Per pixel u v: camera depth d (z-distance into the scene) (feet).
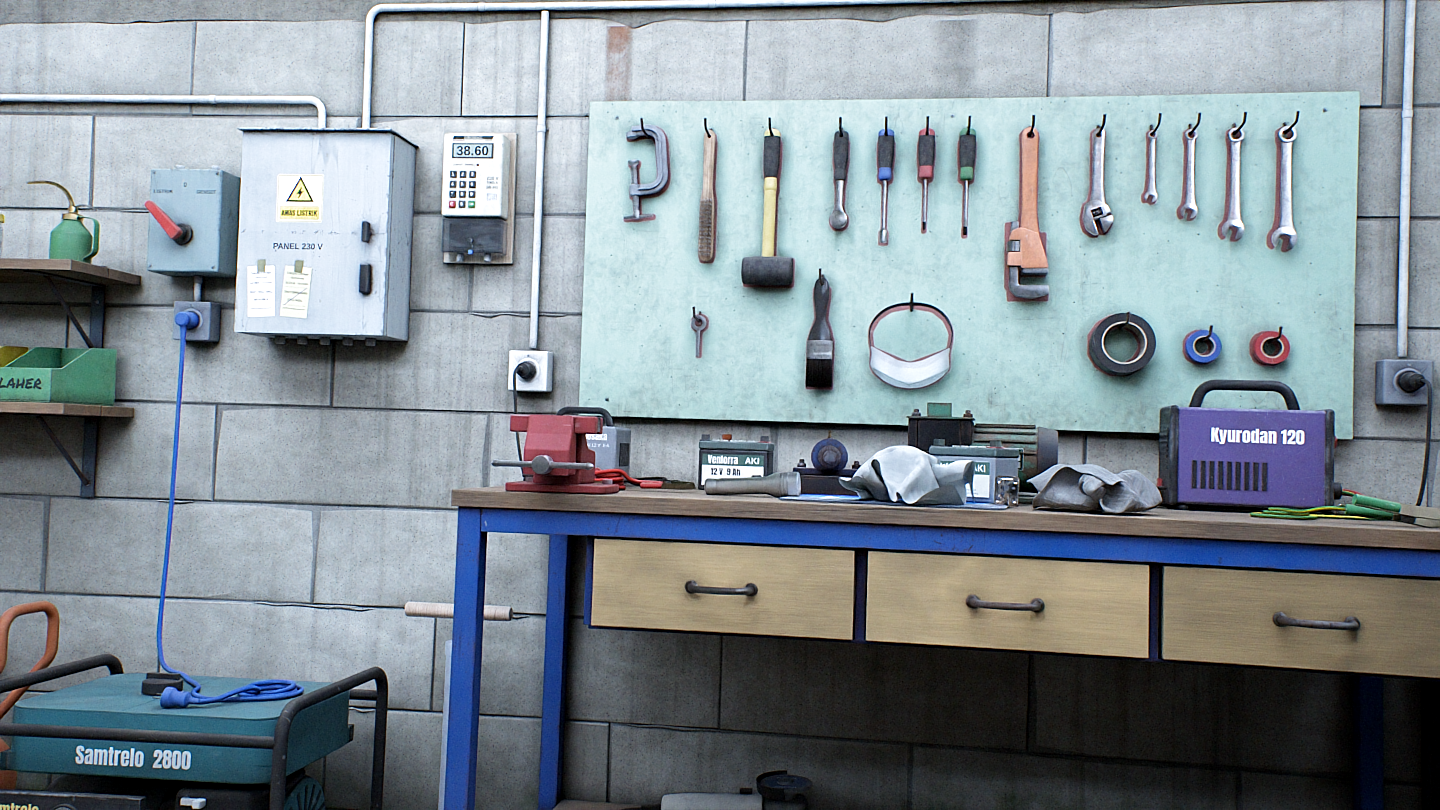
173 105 9.364
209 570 9.170
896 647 8.451
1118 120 8.279
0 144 9.545
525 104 8.988
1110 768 8.223
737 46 8.788
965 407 8.335
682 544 6.695
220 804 7.480
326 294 8.653
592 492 6.748
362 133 8.667
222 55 9.335
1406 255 8.049
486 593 8.871
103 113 9.453
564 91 8.951
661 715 8.657
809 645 8.534
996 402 8.308
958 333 8.363
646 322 8.668
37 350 9.053
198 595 9.173
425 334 9.020
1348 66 8.209
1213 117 8.196
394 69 9.142
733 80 8.781
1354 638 6.208
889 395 8.410
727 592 6.504
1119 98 8.285
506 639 8.836
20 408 8.551
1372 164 8.165
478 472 8.920
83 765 7.593
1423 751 7.795
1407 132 8.081
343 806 8.945
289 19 9.268
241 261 8.751
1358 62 8.202
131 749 7.554
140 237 9.357
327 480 9.074
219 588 9.153
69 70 9.494
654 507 6.686
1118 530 6.345
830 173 8.532
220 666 9.121
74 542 9.326
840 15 8.685
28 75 9.539
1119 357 8.211
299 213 8.705
